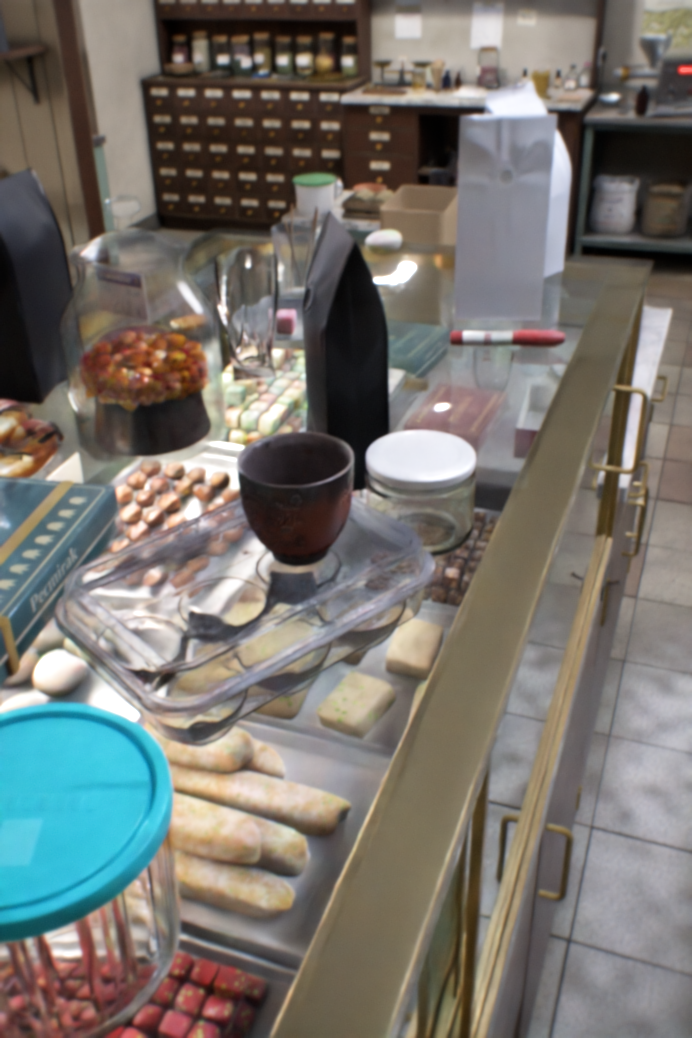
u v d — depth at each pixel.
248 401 1.496
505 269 1.254
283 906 1.058
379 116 5.502
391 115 5.477
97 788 0.467
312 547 0.636
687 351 4.506
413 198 2.439
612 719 2.500
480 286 1.269
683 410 3.988
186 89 5.947
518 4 5.513
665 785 2.302
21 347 1.075
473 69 5.757
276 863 1.119
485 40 5.659
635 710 2.518
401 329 2.157
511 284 1.263
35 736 0.498
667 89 5.119
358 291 0.844
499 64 5.697
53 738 0.496
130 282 1.292
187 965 0.990
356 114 5.540
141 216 6.272
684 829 2.192
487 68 5.560
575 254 5.497
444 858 0.574
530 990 1.555
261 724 1.332
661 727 2.464
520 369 2.081
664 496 3.417
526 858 1.138
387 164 5.616
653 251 5.802
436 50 5.776
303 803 1.172
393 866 0.570
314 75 5.820
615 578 2.113
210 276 1.516
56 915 0.410
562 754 1.388
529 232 1.227
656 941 1.959
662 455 3.670
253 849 1.083
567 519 0.916
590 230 5.542
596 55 5.337
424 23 5.727
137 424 0.960
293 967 1.040
